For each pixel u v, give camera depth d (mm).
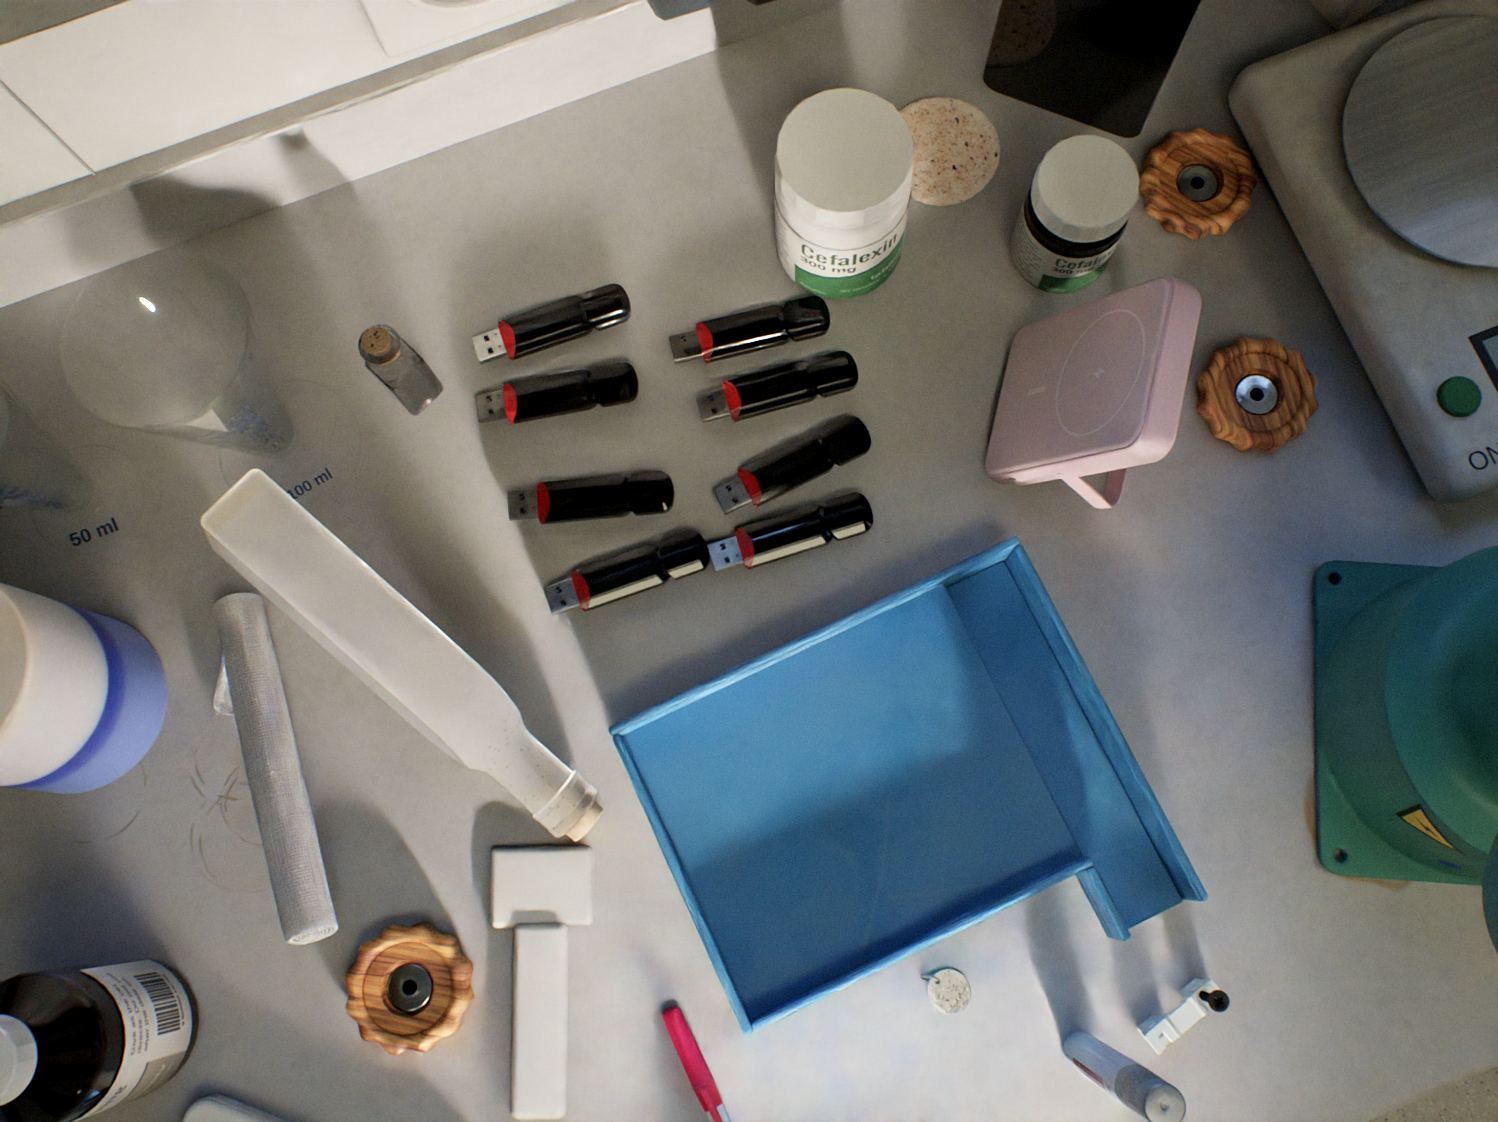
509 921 597
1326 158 630
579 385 645
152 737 617
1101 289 659
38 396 660
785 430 647
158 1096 589
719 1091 584
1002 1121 579
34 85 493
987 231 667
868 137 579
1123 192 592
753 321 650
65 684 541
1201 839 602
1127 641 622
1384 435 640
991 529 635
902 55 688
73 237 638
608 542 637
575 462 646
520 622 630
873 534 635
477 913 602
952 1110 580
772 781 596
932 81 685
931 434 645
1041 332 626
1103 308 589
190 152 620
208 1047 593
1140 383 550
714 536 637
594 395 644
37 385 661
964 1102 581
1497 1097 1412
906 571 631
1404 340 610
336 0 509
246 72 528
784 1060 586
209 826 613
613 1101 584
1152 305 559
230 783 617
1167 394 546
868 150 578
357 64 547
